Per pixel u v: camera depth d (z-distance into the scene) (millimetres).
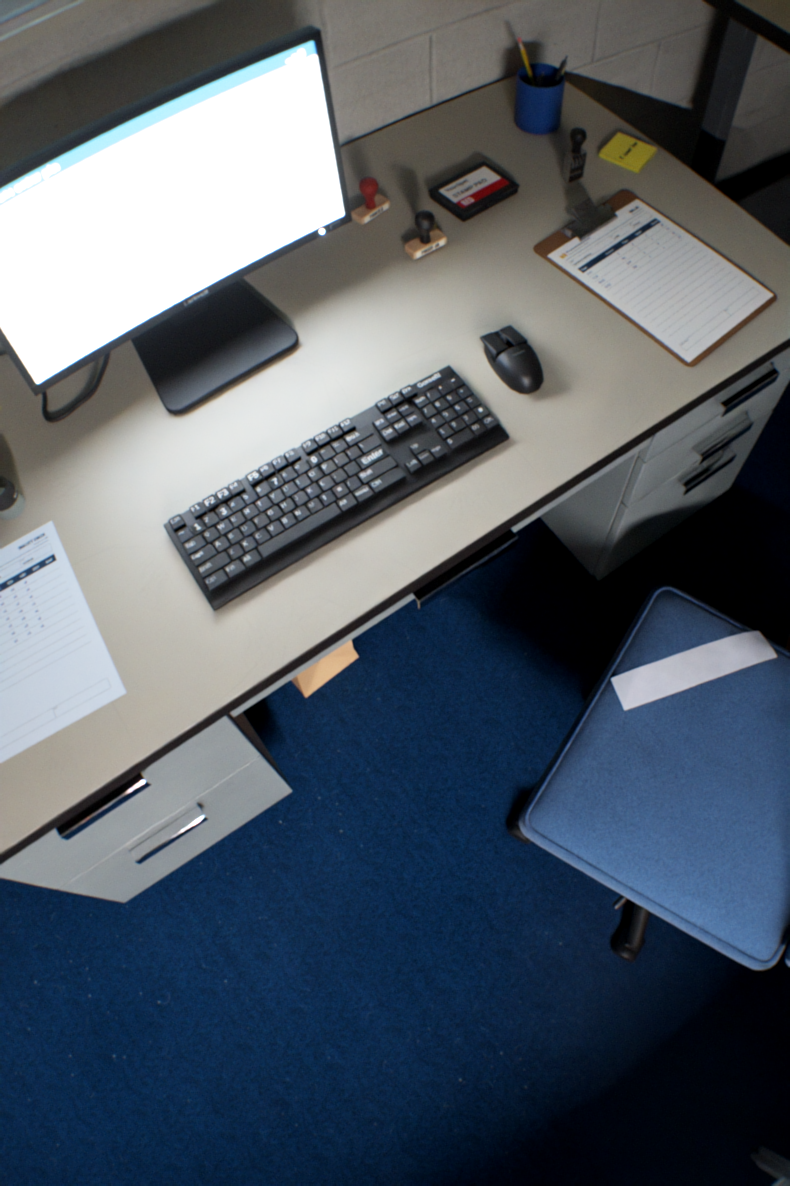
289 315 1191
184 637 1006
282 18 1078
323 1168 1393
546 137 1331
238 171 953
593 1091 1427
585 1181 1362
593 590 1808
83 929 1579
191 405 1125
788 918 1105
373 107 1319
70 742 961
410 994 1514
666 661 1254
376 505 1051
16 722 973
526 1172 1375
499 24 1301
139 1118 1435
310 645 995
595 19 1403
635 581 1811
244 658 992
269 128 928
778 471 1903
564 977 1512
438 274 1209
